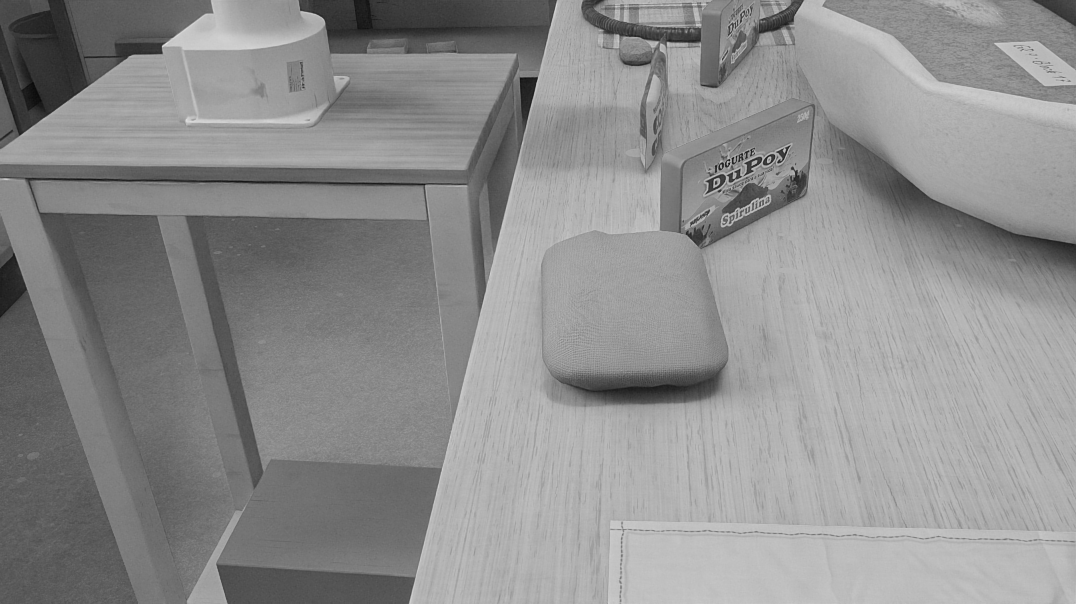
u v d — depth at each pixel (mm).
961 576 487
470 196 916
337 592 1280
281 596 1297
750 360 643
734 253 757
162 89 1102
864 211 803
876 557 500
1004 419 584
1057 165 626
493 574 503
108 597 1579
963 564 494
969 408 594
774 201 804
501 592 493
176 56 984
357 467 1422
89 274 2437
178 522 1711
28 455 1877
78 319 1050
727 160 745
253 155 941
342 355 2103
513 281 738
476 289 961
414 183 912
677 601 482
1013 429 576
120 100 1079
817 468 557
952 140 664
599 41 1179
